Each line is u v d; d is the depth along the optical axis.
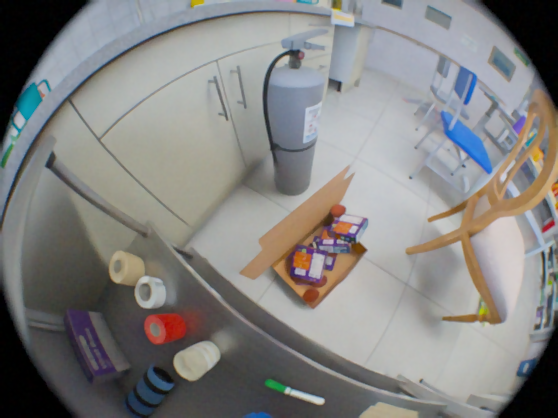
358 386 0.230
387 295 0.682
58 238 0.169
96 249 0.305
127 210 0.377
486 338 0.414
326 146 1.098
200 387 0.229
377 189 0.941
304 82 0.387
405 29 1.058
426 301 0.643
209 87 0.397
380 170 1.007
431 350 0.512
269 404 0.219
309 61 0.673
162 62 0.230
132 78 0.197
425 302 0.641
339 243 0.639
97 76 0.118
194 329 0.295
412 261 0.745
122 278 0.271
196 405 0.201
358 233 0.600
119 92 0.192
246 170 0.947
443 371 0.421
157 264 0.358
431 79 1.488
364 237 0.815
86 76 0.085
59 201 0.158
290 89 0.400
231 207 0.904
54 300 0.138
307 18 0.426
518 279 0.187
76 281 0.238
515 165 0.173
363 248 0.713
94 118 0.172
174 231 0.610
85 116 0.148
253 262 0.471
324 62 0.776
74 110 0.114
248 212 0.889
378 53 1.719
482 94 0.934
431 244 0.594
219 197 0.868
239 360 0.269
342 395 0.223
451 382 0.355
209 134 0.518
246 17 0.282
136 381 0.199
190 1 0.291
